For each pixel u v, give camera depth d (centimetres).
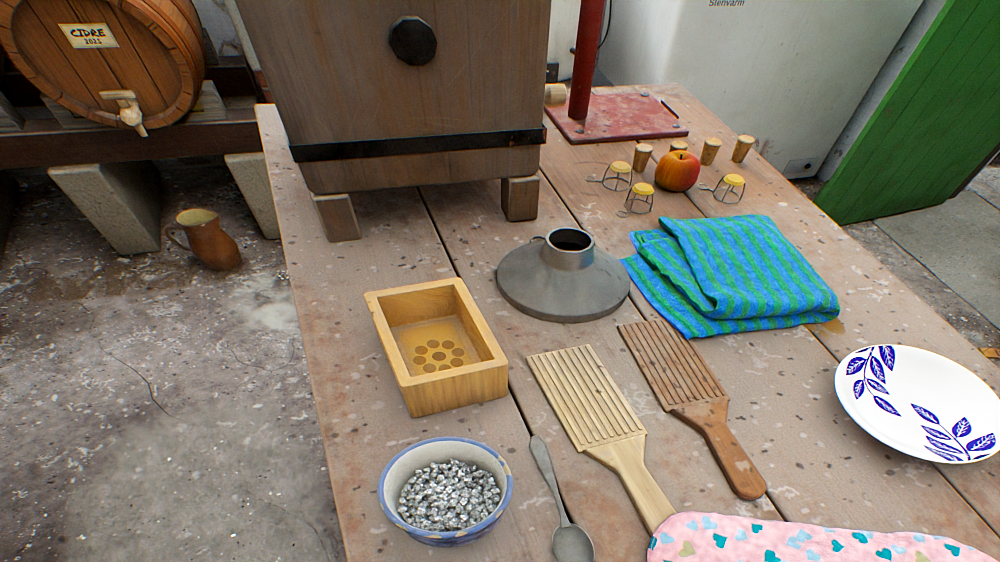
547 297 50.2
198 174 195.0
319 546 119.0
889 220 218.6
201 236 154.3
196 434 132.5
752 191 68.3
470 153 50.6
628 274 54.5
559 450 42.9
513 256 53.5
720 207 65.5
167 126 139.7
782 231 63.7
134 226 158.9
